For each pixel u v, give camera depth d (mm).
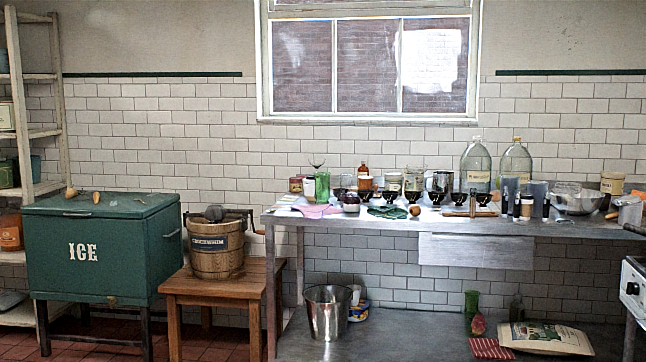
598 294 3063
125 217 2852
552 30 2872
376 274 3260
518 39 2907
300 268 3259
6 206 3606
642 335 2902
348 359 2670
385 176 2887
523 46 2909
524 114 2964
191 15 3180
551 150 2973
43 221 2942
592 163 2949
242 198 3318
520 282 3125
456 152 3059
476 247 2392
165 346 3240
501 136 3004
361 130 3127
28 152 3101
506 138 3001
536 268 3095
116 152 3405
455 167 3074
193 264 3008
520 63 2926
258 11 3181
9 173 3249
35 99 3437
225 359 3088
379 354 2716
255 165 3270
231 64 3190
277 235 3321
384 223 2437
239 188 3310
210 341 3296
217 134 3275
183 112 3287
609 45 2838
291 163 3229
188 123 3294
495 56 2941
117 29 3269
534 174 3009
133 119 3348
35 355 3142
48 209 2921
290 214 2532
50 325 3518
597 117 2905
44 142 3477
